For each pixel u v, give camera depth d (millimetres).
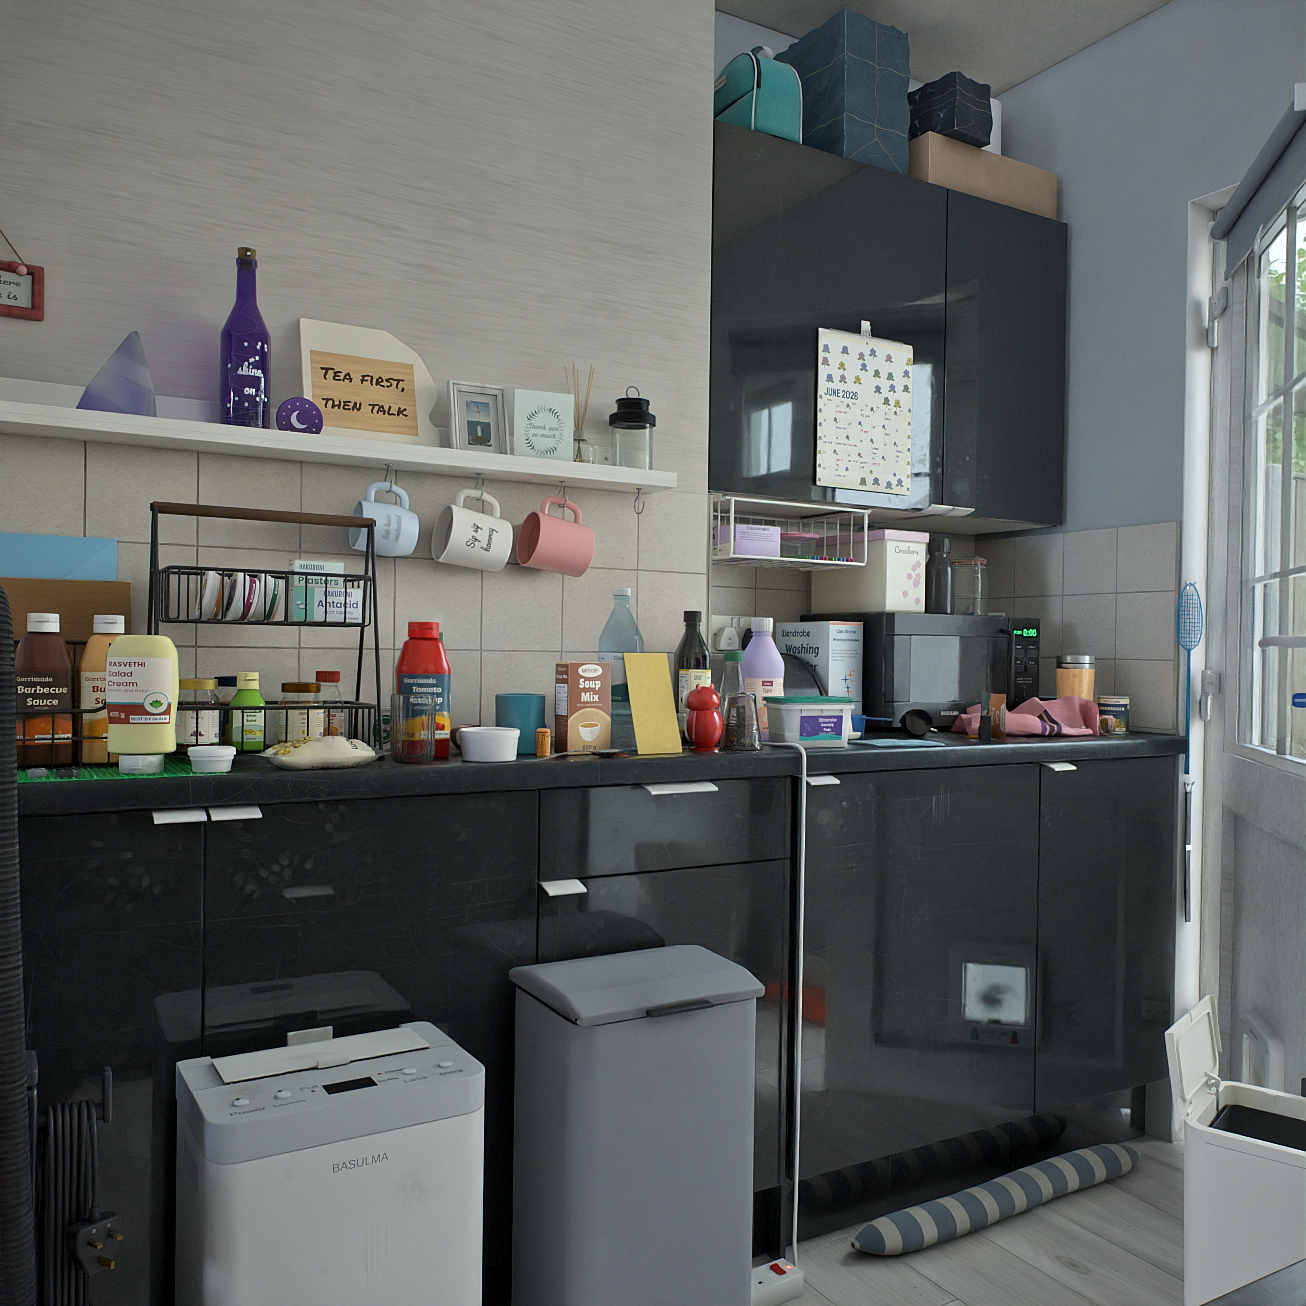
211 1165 1271
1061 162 2832
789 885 1990
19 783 1381
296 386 1835
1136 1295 1936
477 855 1696
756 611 2703
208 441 1664
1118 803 2427
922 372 2554
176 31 1738
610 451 2113
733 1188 1623
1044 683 2855
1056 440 2778
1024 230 2711
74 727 1649
